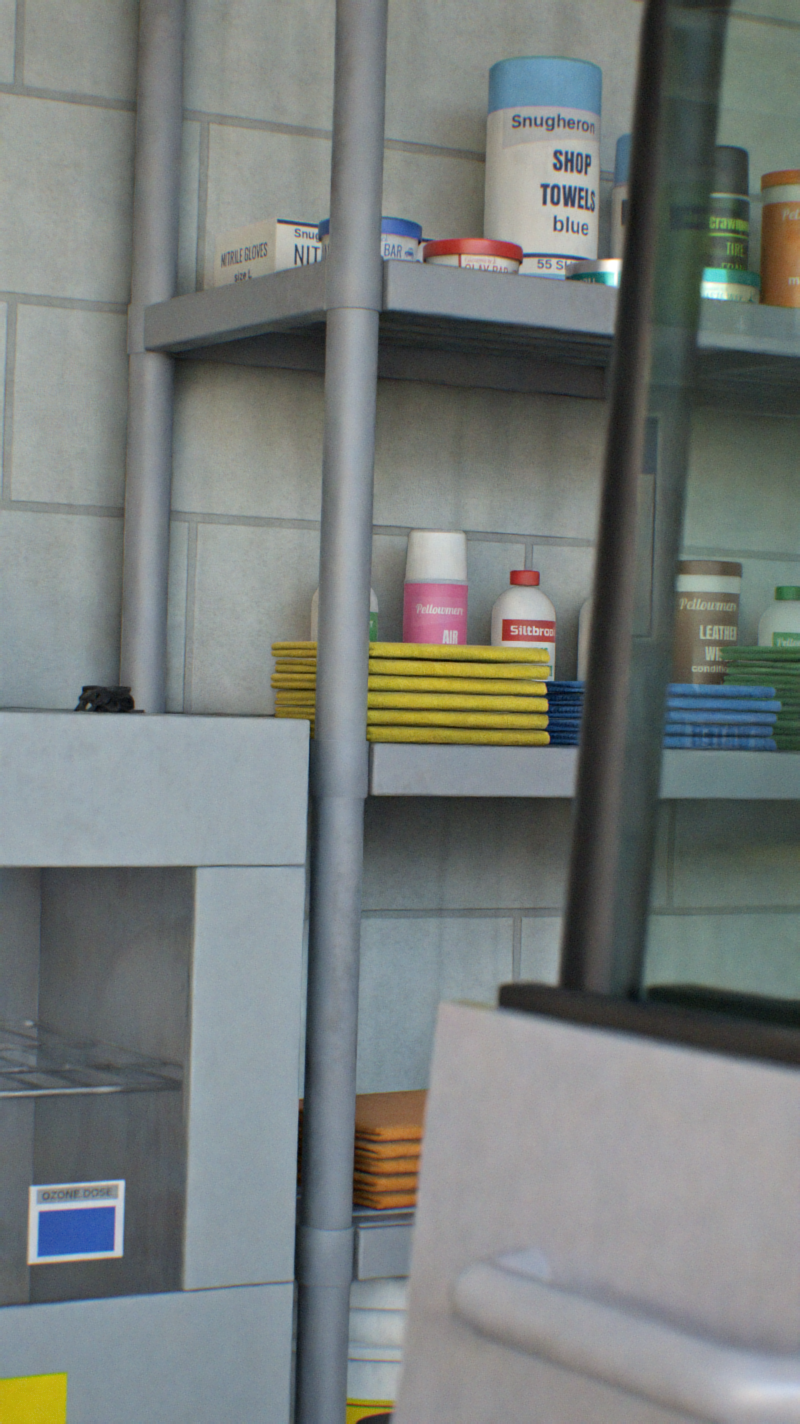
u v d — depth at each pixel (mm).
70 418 2771
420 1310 1064
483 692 2552
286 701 2634
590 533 3086
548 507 3058
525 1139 1015
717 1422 838
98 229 2783
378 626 2952
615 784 1077
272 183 2880
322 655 2411
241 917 2258
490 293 2470
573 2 3063
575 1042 995
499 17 3016
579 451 3077
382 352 2916
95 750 2191
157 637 2758
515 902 3044
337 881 2402
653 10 1071
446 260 2616
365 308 2402
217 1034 2249
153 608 2754
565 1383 978
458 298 2454
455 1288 962
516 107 2821
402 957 2973
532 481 3047
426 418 2978
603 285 2532
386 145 2947
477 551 3013
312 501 2910
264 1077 2271
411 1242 2445
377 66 2408
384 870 2961
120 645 2802
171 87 2755
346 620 2402
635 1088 961
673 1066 944
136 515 2753
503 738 2561
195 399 2840
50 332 2758
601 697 1080
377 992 2959
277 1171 2278
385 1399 2549
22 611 2748
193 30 2832
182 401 2832
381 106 2412
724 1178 913
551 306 2503
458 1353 1038
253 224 2682
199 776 2237
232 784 2252
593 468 3087
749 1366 835
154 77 2751
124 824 2204
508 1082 1029
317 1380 2403
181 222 2828
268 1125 2273
